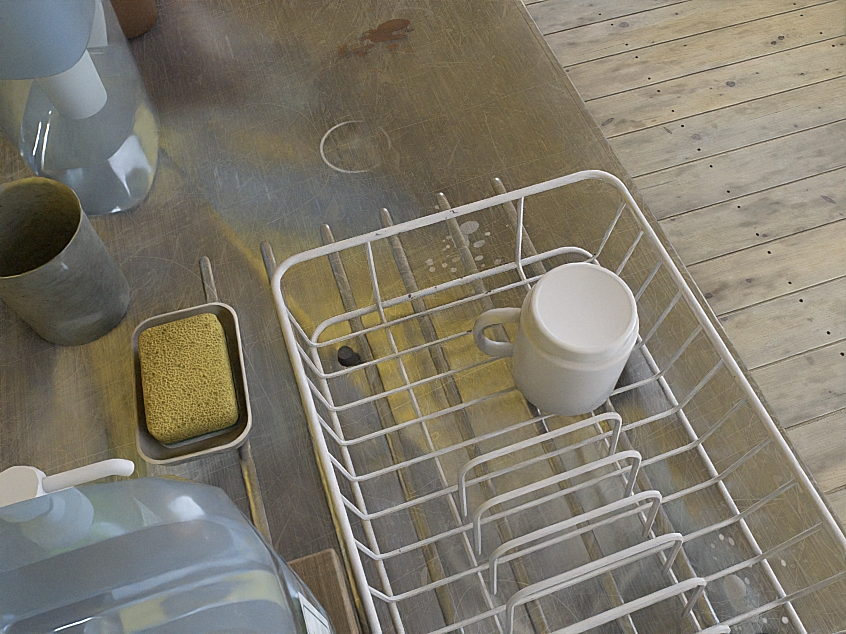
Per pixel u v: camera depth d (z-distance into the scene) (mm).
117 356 595
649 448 548
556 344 469
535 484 447
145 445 541
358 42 777
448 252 640
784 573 501
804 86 1964
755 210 1754
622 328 474
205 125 721
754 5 2126
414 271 631
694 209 1761
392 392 553
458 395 571
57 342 592
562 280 493
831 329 1589
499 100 731
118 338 603
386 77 750
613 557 425
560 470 538
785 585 497
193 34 789
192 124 722
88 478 366
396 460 545
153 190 681
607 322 477
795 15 2102
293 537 520
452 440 554
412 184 679
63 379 586
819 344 1572
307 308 614
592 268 497
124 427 564
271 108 731
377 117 722
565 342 469
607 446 532
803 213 1747
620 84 1974
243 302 619
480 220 657
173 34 790
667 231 1728
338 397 573
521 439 553
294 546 517
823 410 1496
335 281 627
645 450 547
